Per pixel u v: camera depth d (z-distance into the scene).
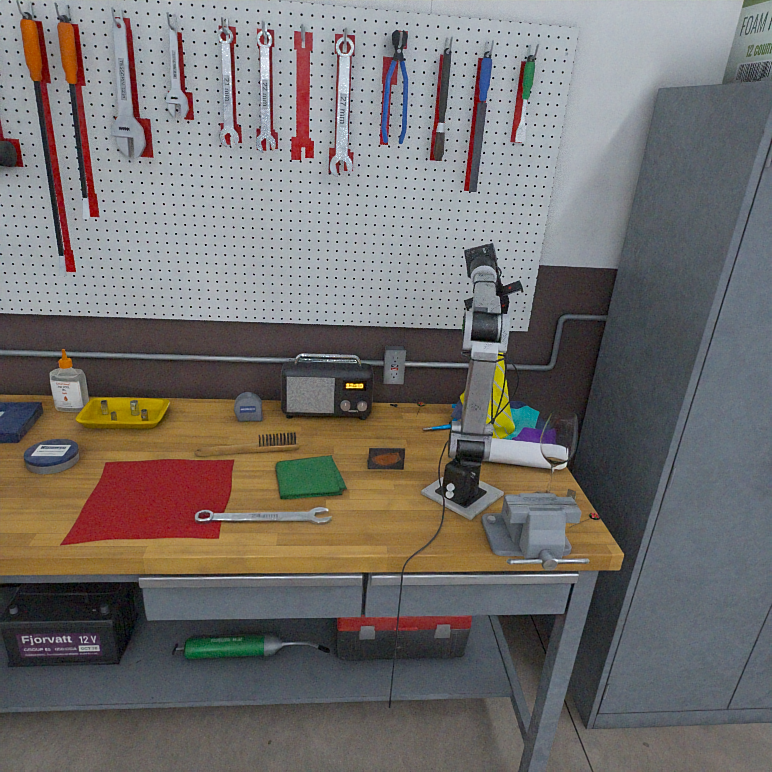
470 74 1.511
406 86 1.474
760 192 1.216
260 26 1.430
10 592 1.953
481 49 1.490
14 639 1.666
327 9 1.428
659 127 1.537
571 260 1.752
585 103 1.578
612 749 1.818
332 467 1.474
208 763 1.700
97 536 1.203
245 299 1.700
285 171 1.569
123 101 1.437
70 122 1.480
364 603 1.348
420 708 1.902
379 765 1.727
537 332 1.837
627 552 1.644
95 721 1.791
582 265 1.761
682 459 1.475
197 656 1.747
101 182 1.542
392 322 1.766
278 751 1.745
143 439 1.557
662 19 1.512
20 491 1.323
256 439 1.595
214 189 1.572
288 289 1.699
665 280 1.493
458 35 1.473
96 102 1.467
